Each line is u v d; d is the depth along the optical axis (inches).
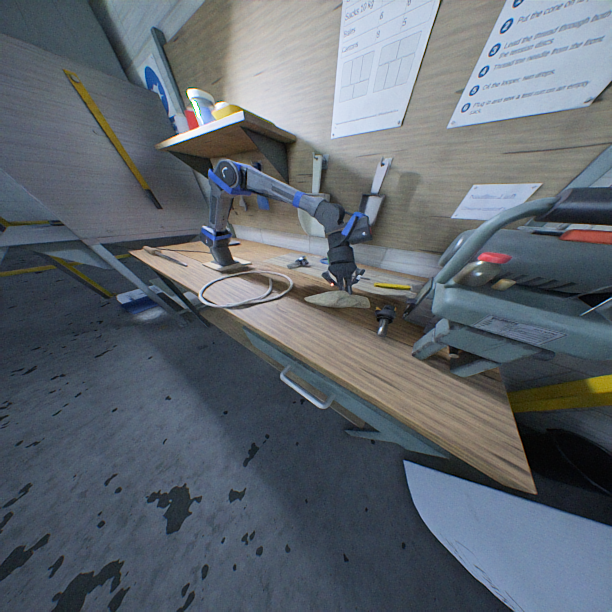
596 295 7.24
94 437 28.28
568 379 21.93
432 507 19.64
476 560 14.77
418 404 8.45
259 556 19.22
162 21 21.02
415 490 22.66
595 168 11.23
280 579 18.09
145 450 27.00
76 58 23.90
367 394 8.88
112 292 69.73
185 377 38.23
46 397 33.64
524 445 26.99
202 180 37.41
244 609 16.71
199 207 40.65
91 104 23.59
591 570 8.84
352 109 16.02
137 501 22.45
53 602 16.75
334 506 22.55
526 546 11.35
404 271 24.82
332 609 16.82
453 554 18.29
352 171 19.43
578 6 8.78
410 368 10.31
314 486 24.09
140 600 16.94
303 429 30.10
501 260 6.95
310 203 14.00
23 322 53.04
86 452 26.60
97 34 24.17
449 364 10.65
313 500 22.95
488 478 25.29
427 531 21.02
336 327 13.52
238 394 35.21
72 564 18.50
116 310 60.00
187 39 20.02
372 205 20.27
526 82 10.76
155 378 37.82
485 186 14.54
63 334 48.96
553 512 10.56
